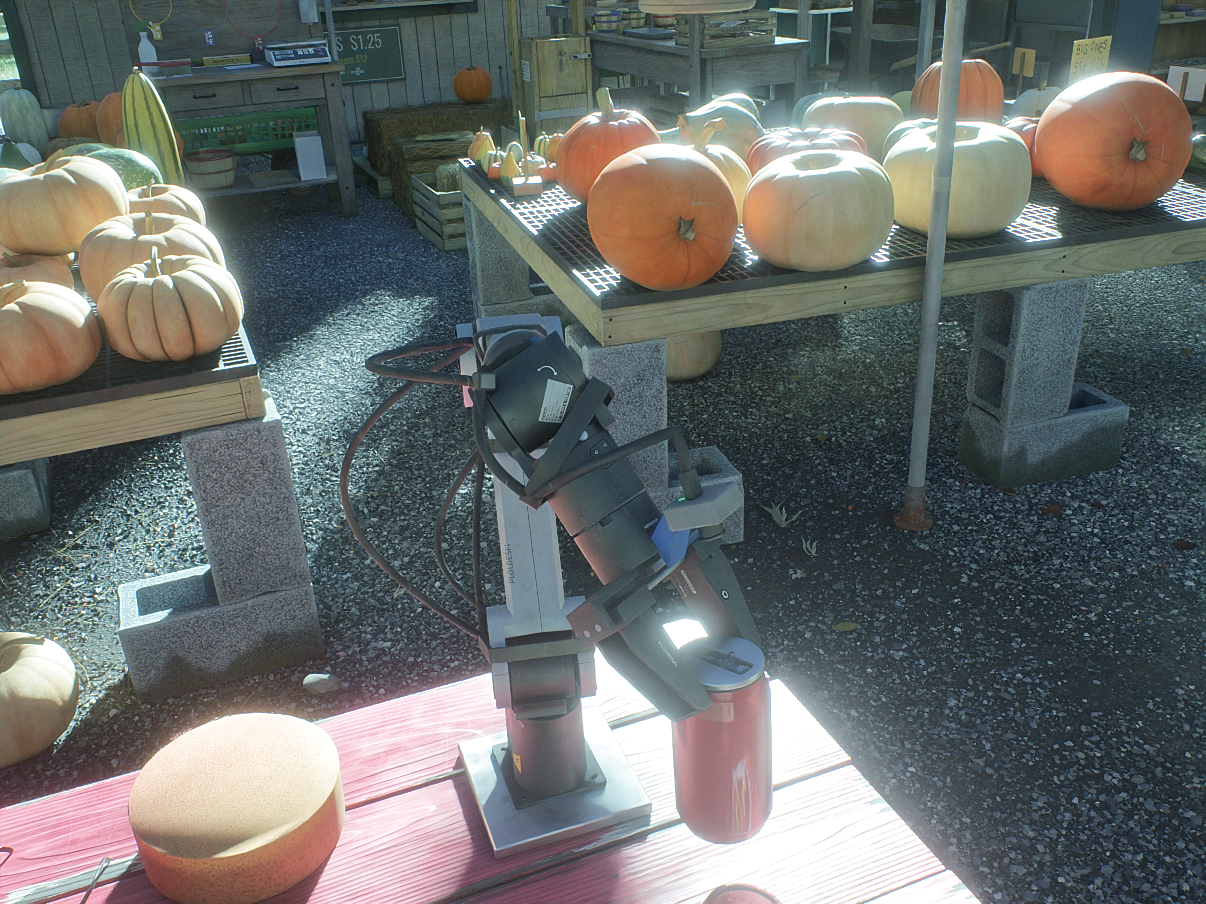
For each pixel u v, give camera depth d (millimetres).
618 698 1138
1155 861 1793
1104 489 2946
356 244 5714
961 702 2176
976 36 10850
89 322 2038
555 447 665
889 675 2264
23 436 1991
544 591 956
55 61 7570
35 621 2589
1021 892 1743
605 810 975
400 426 3529
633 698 1137
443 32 8501
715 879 915
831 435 3333
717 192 2302
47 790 2063
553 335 682
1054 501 2899
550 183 3537
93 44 7618
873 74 8444
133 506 3111
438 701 1146
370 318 4576
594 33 6834
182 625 2240
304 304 4796
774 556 2699
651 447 2574
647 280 2338
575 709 969
